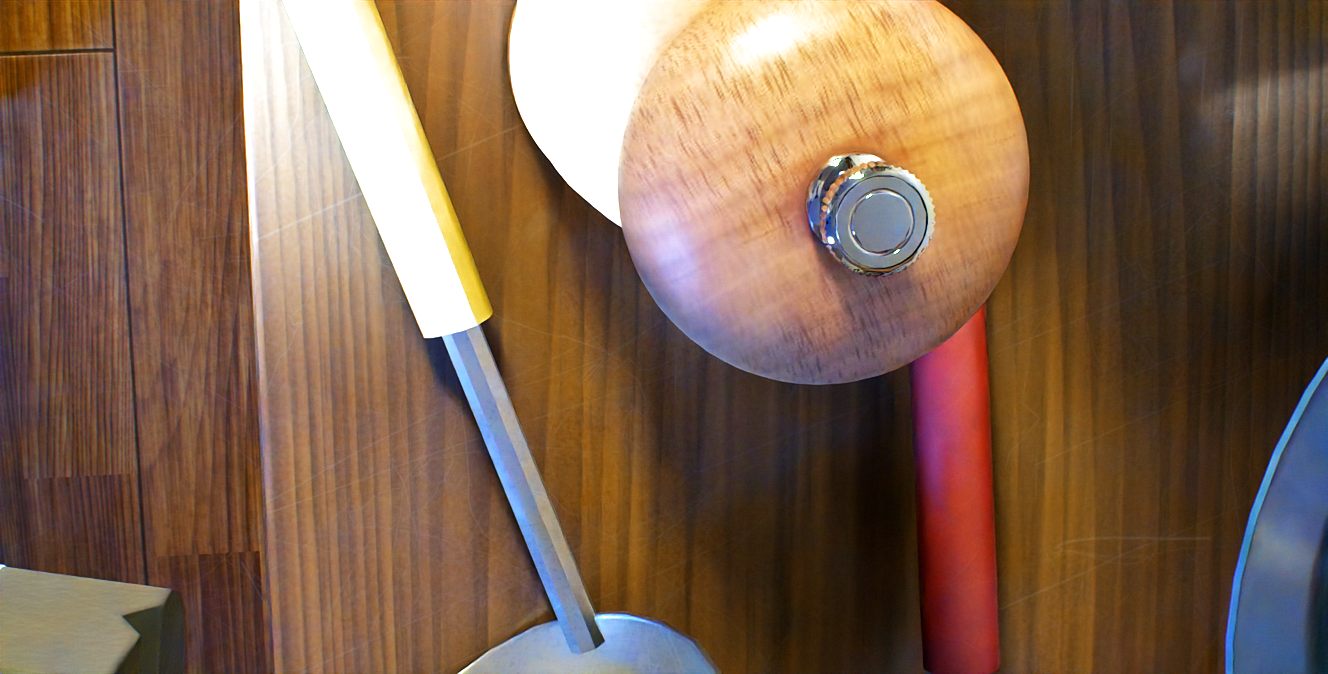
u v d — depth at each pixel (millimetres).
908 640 503
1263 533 479
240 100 1298
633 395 480
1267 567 483
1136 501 505
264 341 465
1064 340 494
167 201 1304
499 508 481
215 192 1307
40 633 118
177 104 1293
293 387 468
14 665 113
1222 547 511
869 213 306
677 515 487
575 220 470
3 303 1300
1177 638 514
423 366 471
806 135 318
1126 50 482
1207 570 512
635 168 325
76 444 1325
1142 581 509
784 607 496
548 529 471
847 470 492
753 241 321
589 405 479
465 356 461
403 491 476
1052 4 477
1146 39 482
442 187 453
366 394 470
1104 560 507
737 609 494
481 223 467
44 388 1314
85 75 1281
